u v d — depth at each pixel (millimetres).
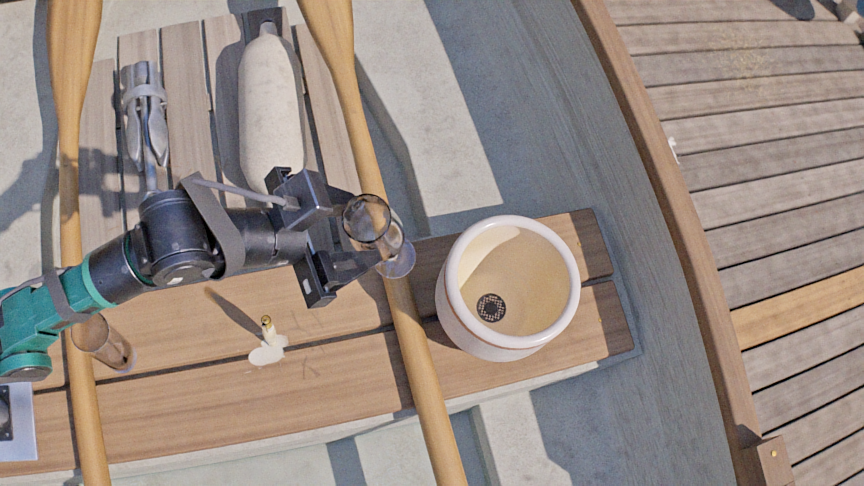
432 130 1332
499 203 1292
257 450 1027
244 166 1234
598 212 1210
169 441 945
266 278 1063
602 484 1113
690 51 2161
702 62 2136
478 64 1395
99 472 874
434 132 1331
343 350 1037
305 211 602
